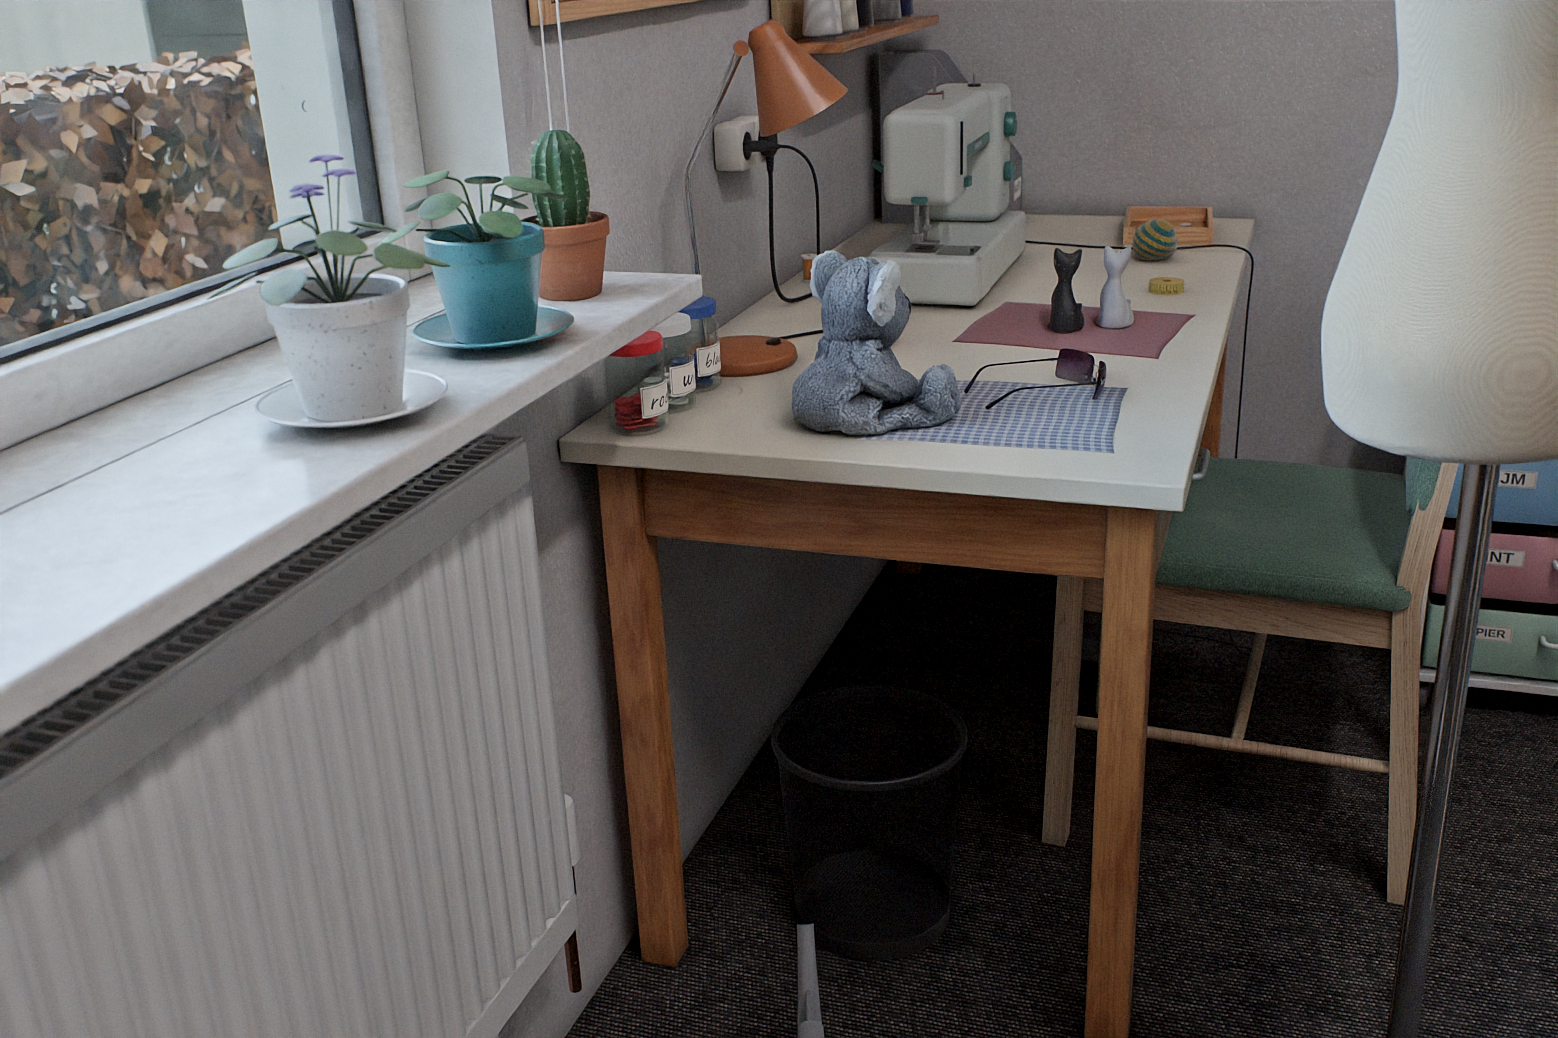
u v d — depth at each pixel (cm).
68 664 78.5
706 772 228.1
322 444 108.7
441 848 136.6
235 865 108.3
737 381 190.4
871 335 166.8
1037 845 222.4
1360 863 215.0
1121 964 176.1
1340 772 237.6
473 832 141.0
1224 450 294.7
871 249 263.3
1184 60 271.2
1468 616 127.6
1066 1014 188.1
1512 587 241.8
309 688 114.9
